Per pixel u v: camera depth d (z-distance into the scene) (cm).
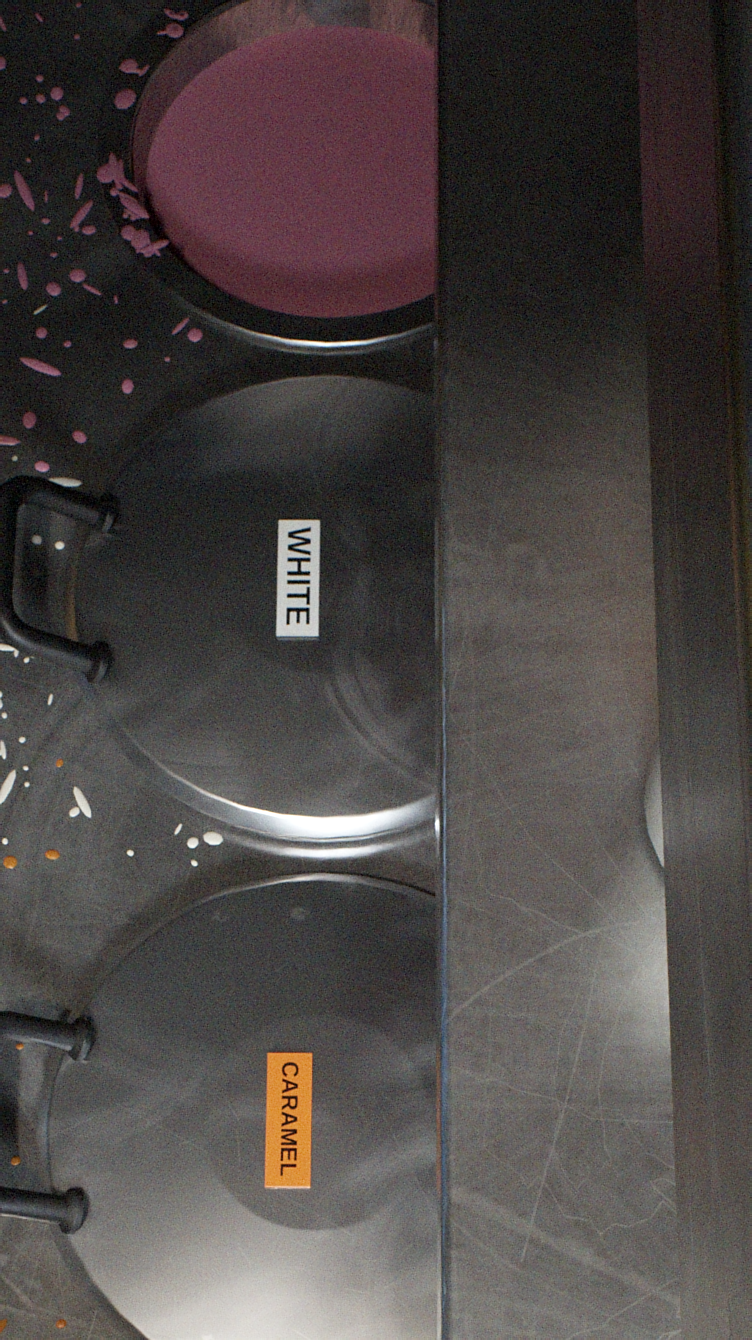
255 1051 84.8
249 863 90.0
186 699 89.9
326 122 103.7
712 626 8.4
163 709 90.0
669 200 9.8
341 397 94.5
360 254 101.5
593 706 38.7
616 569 39.5
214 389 96.8
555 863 37.8
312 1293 82.3
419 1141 83.6
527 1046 36.8
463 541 39.7
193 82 104.3
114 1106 84.7
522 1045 36.8
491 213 41.8
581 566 39.5
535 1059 36.7
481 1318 35.4
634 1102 36.5
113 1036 85.7
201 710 89.8
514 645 39.1
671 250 9.7
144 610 91.2
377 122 103.7
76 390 96.8
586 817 38.1
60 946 88.9
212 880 89.8
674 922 9.4
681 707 9.2
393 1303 82.3
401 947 86.6
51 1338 84.1
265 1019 85.2
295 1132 83.5
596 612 39.3
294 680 89.7
